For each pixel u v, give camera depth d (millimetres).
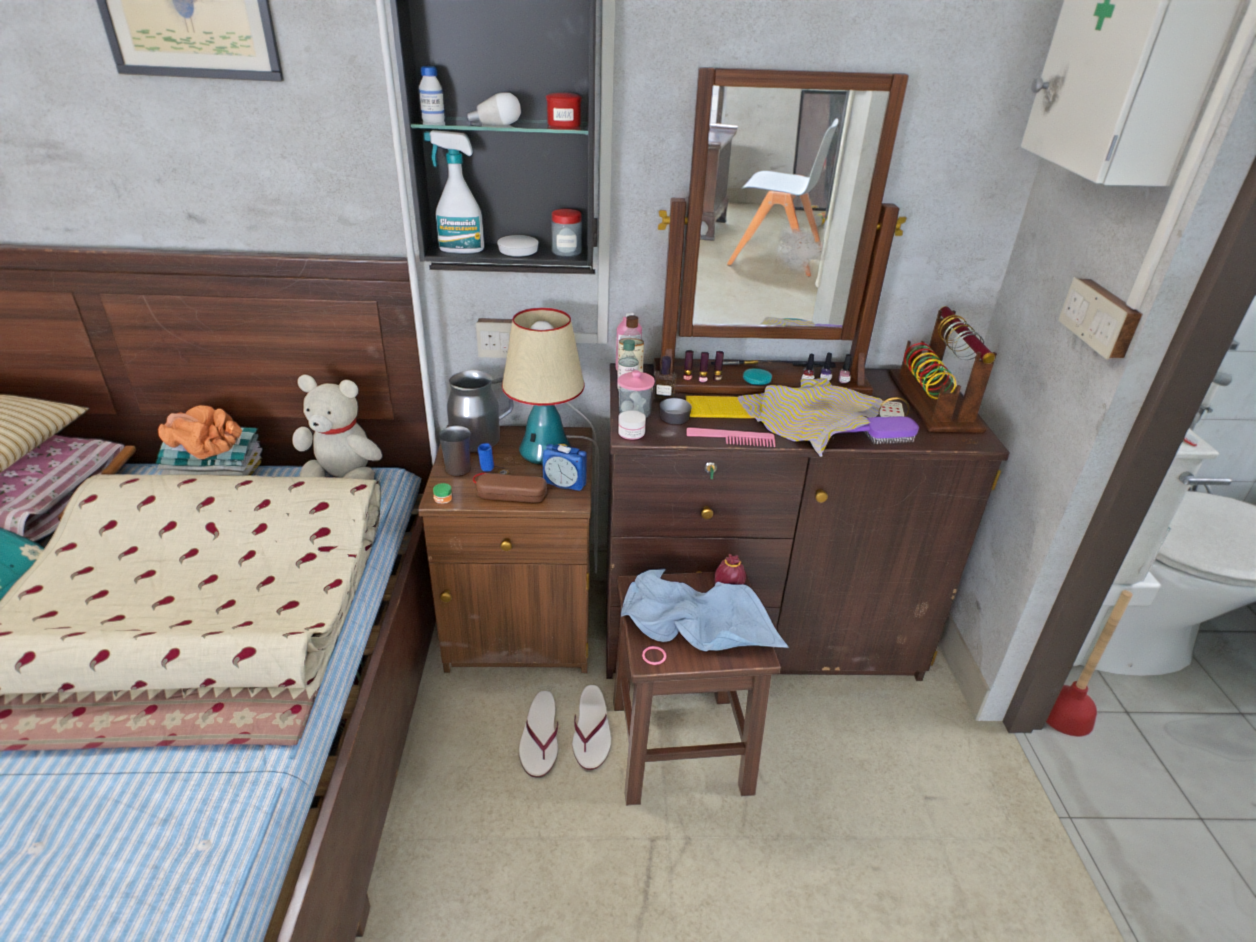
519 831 1739
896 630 2010
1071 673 2186
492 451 2002
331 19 1612
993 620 1969
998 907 1641
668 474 1733
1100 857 1740
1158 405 1496
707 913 1607
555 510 1802
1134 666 2178
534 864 1679
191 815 1238
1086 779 1904
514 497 1815
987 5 1629
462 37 1629
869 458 1724
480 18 1611
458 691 2056
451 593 1931
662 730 1976
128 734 1341
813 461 1724
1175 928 1621
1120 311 1460
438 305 1947
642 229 1858
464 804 1789
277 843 1226
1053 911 1640
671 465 1720
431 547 1852
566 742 1936
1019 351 1868
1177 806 1854
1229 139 1278
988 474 1754
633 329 1913
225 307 1881
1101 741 1999
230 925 1109
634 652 1622
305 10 1603
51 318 1886
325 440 1909
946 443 1739
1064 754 1961
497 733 1951
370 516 1841
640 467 1721
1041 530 1765
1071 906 1650
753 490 1762
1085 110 1421
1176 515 2096
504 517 1812
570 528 1832
